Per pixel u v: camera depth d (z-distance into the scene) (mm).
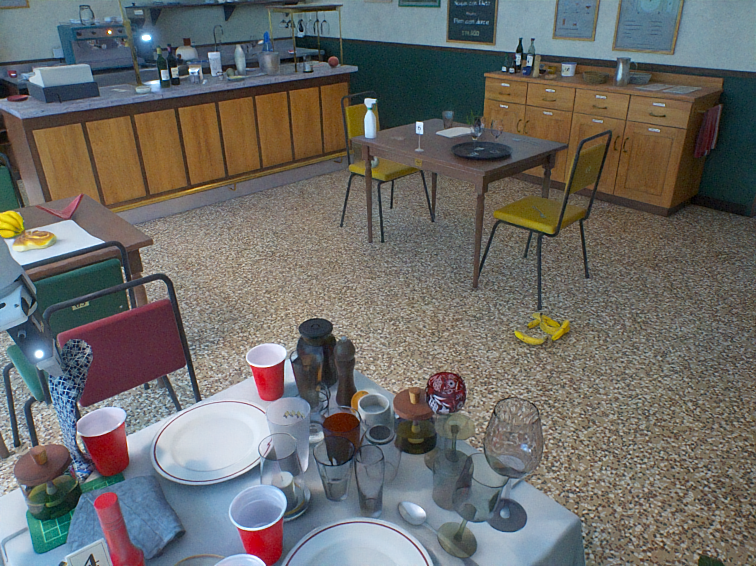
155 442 1282
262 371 1377
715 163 4524
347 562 1024
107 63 5711
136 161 4440
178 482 1177
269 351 1451
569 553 1127
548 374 2759
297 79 5043
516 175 5409
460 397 1132
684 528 1980
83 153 4171
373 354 2934
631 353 2898
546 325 3058
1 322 915
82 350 1135
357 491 1177
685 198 4555
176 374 2816
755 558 1873
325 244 4168
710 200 4631
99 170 4282
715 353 2884
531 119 5035
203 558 1020
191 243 4231
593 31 4877
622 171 4583
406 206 4831
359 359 2898
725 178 4505
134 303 2028
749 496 2095
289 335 3107
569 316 3224
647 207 4588
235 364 2881
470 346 2981
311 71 5120
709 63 4335
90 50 5748
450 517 1115
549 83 4790
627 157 4517
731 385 2658
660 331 3071
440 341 3027
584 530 1980
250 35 7167
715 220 4427
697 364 2806
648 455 2283
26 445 2401
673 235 4189
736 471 2201
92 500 1114
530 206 3431
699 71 4394
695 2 4276
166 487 1196
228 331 3154
